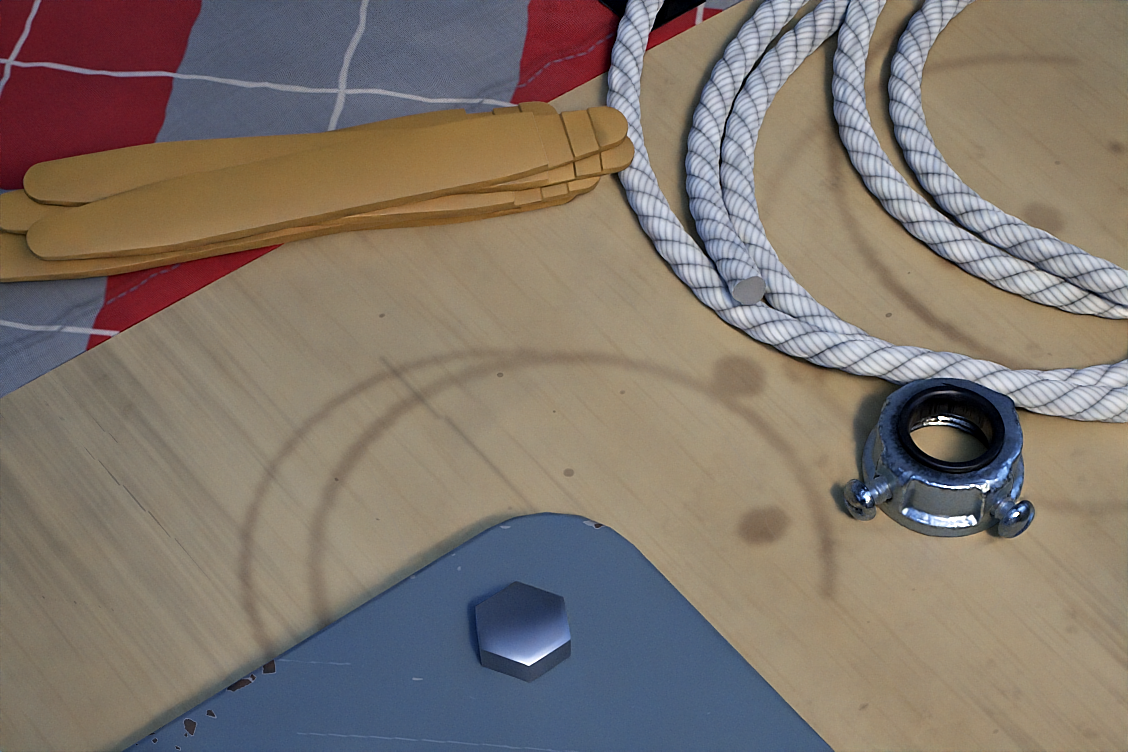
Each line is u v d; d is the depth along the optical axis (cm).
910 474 46.8
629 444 48.9
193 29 55.3
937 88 54.5
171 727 43.9
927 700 45.7
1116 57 55.1
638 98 53.7
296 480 48.4
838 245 51.8
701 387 49.7
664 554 47.4
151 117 53.8
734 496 48.2
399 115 53.8
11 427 49.1
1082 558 47.5
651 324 50.6
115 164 50.4
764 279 50.5
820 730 45.3
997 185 52.9
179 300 50.9
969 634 46.5
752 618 46.7
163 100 54.1
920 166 52.3
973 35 55.5
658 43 55.1
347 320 50.6
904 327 50.6
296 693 44.3
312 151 50.7
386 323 50.6
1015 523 46.9
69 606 46.7
